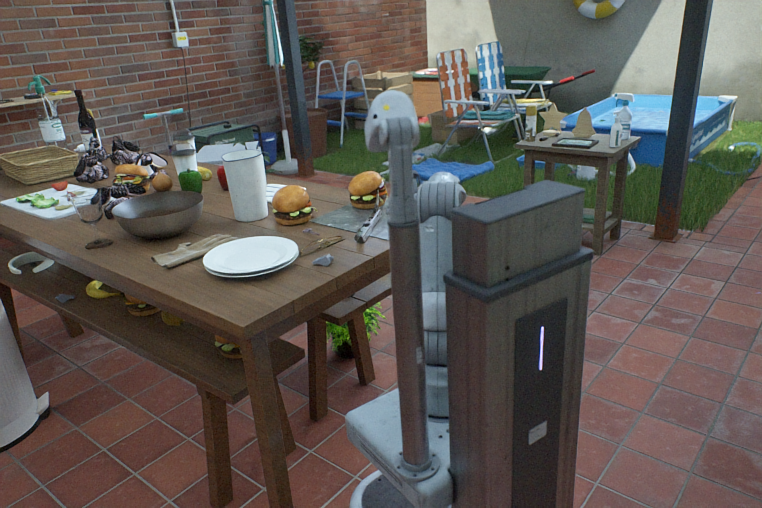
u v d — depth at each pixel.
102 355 2.646
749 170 4.335
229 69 5.454
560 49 6.591
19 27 4.131
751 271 2.974
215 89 5.380
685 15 2.965
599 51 6.342
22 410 2.150
